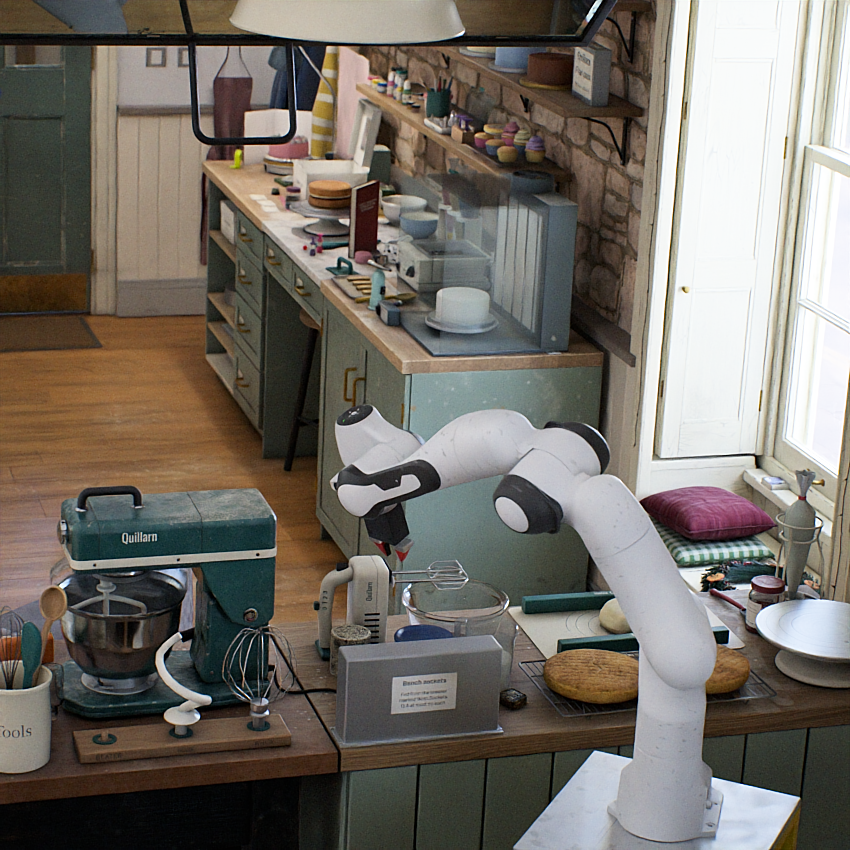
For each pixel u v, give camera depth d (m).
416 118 7.858
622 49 6.679
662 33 6.208
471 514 6.732
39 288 10.079
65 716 4.073
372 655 3.987
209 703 3.919
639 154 6.573
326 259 7.620
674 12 6.107
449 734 4.070
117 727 4.041
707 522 6.255
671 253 6.380
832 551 5.385
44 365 9.408
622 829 3.724
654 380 6.436
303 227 8.052
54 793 3.854
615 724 4.153
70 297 10.134
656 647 3.551
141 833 3.983
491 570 6.811
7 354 9.533
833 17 6.225
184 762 3.923
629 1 6.413
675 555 6.271
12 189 9.921
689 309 6.400
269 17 3.568
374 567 4.331
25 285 10.056
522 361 6.624
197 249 10.191
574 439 3.621
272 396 8.346
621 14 6.668
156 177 10.032
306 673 4.301
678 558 6.253
